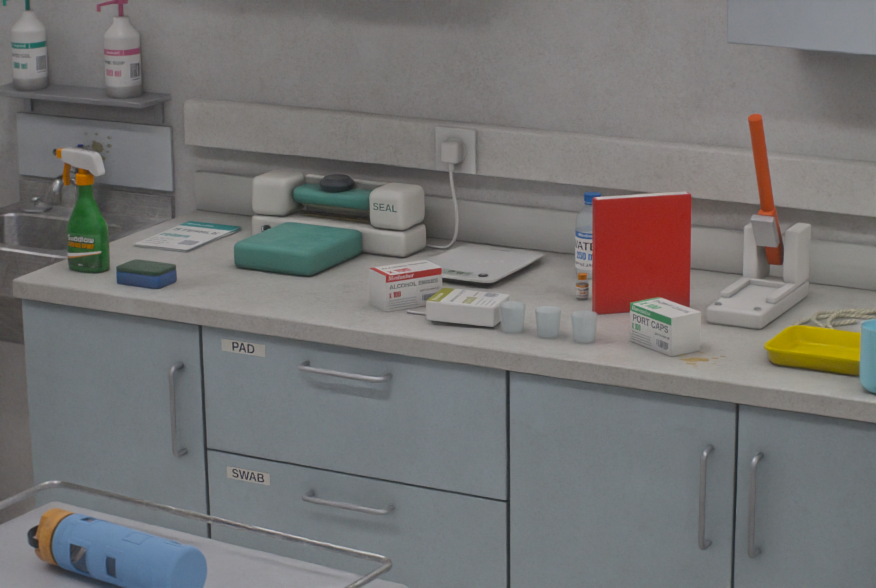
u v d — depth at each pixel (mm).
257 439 4080
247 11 4598
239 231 4566
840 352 3728
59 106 4876
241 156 4686
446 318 3906
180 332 4105
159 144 4760
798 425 3583
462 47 4390
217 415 4109
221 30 4638
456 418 3875
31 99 4899
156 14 4703
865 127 4049
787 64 4091
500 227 4420
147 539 2747
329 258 4265
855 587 3601
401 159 4452
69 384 4255
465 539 3923
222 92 4671
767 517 3646
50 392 4281
